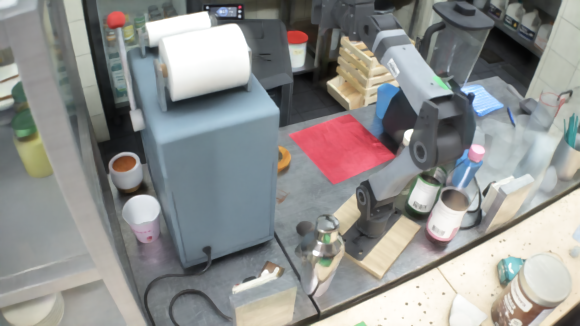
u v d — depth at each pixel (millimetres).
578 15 1892
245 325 813
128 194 1104
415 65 748
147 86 793
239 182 844
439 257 1039
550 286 800
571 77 2060
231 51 697
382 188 910
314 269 851
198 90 709
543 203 1200
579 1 1856
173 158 729
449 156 731
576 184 1276
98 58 2163
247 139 778
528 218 1172
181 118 733
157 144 699
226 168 803
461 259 1060
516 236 1122
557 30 2050
